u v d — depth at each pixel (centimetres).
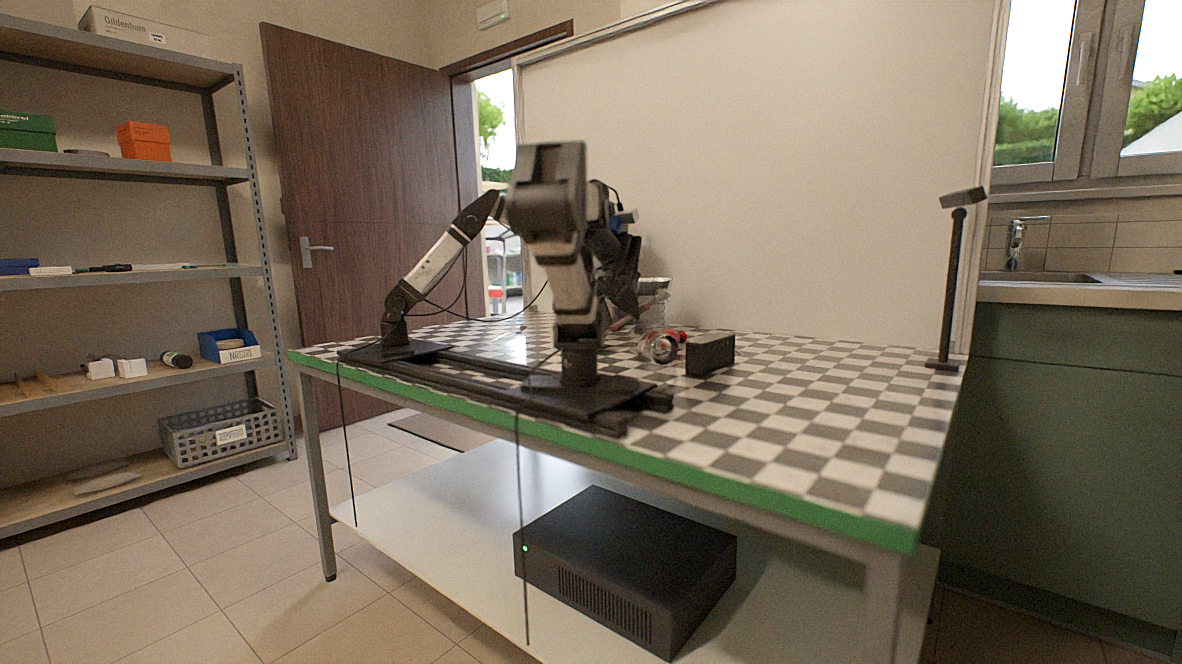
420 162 312.4
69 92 207.3
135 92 222.9
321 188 269.5
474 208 118.8
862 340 137.4
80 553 175.1
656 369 113.7
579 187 65.0
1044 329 121.3
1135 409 114.0
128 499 200.2
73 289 213.8
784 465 64.7
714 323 164.0
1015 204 164.8
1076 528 123.6
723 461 66.2
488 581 121.5
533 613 110.8
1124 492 117.3
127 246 225.8
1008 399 127.7
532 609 112.0
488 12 286.8
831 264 139.2
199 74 222.6
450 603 146.8
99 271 205.2
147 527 190.6
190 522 193.4
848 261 136.4
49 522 183.5
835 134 133.5
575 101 184.3
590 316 81.8
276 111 250.1
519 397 83.6
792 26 135.7
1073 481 122.6
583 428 77.8
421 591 152.2
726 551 113.8
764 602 112.6
